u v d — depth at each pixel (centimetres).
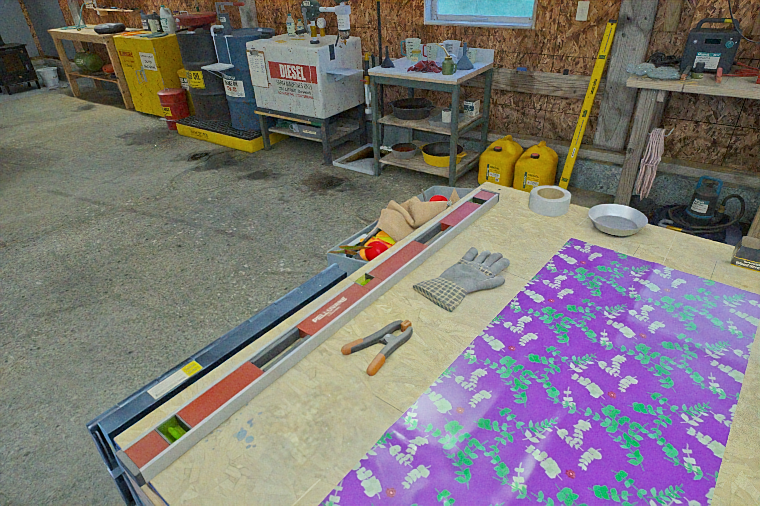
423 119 380.1
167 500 72.9
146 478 75.1
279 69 416.5
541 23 346.3
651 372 89.6
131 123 576.2
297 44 402.4
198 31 488.8
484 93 377.2
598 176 360.8
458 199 153.7
